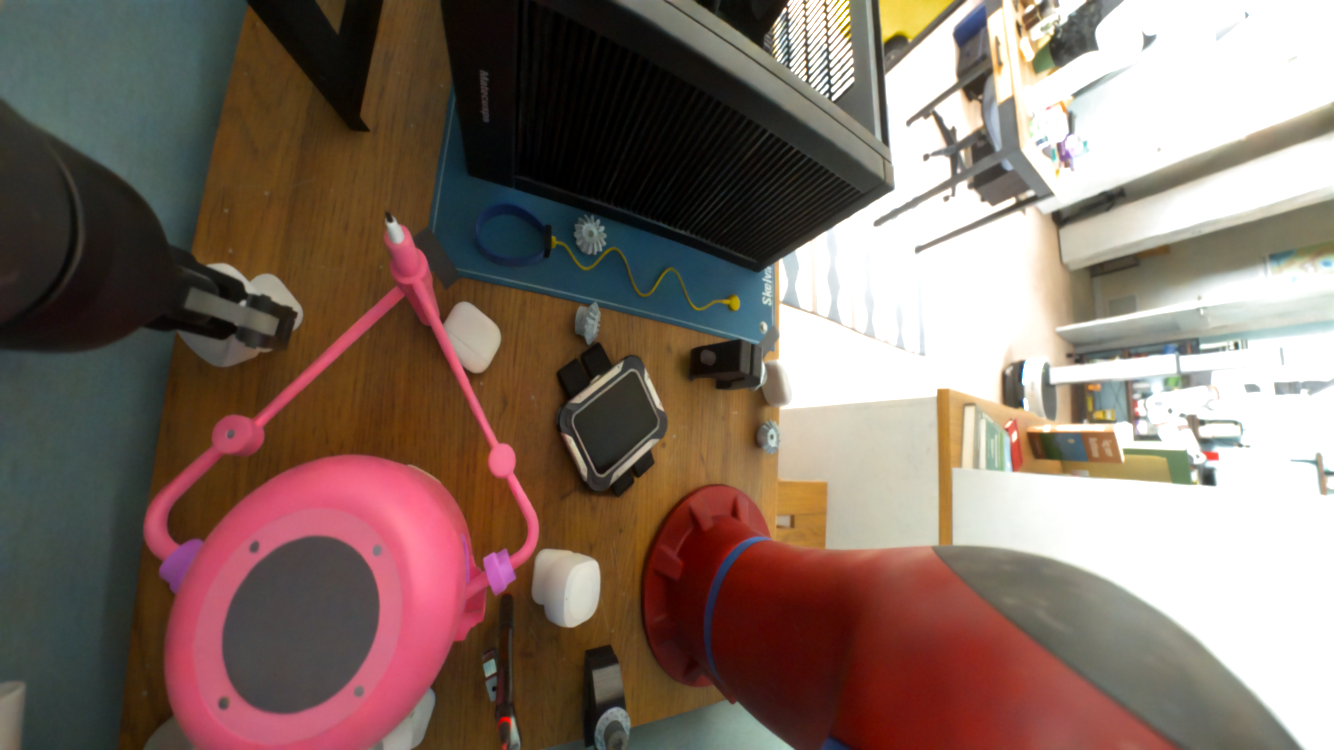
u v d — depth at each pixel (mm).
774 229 374
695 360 389
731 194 329
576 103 252
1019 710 84
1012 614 104
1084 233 3562
